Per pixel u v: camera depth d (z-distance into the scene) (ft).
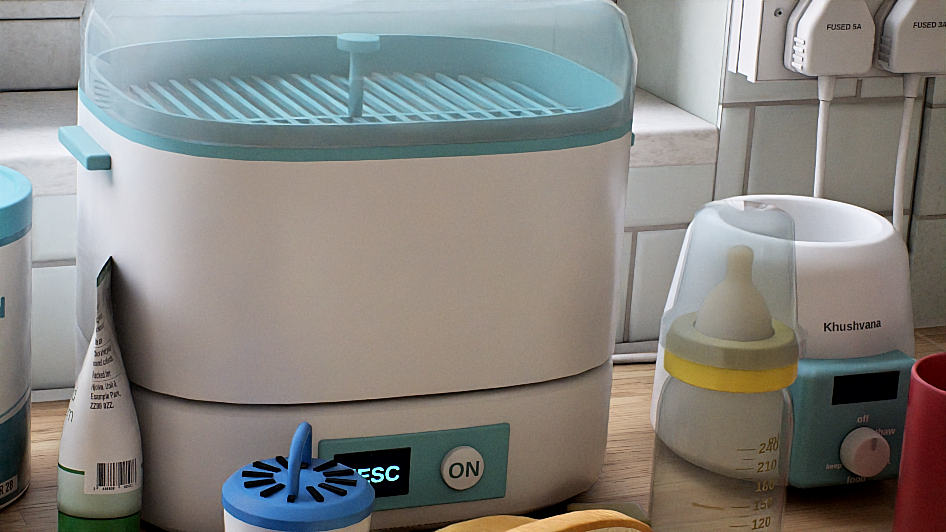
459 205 3.658
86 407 3.578
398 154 3.591
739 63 4.699
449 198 3.647
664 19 4.986
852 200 4.967
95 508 3.617
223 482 3.681
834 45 4.585
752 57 4.637
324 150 3.548
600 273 3.855
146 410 3.693
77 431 3.597
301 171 3.548
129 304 3.676
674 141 4.753
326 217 3.581
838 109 4.887
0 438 3.807
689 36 4.888
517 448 3.836
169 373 3.652
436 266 3.673
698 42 4.854
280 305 3.604
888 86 4.919
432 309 3.692
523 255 3.734
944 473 3.751
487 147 3.648
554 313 3.800
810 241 4.359
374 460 3.721
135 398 3.707
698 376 3.578
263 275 3.586
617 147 3.811
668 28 4.972
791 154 4.874
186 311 3.610
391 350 3.685
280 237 3.572
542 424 3.849
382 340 3.674
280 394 3.647
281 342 3.622
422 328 3.695
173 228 3.584
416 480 3.766
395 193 3.609
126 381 3.646
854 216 4.294
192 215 3.564
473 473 3.786
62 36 4.724
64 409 4.316
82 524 3.626
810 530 3.978
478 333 3.738
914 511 3.812
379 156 3.581
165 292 3.618
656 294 4.845
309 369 3.647
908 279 4.172
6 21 4.673
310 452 3.529
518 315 3.762
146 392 3.702
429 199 3.634
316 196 3.566
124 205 3.648
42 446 4.136
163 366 3.653
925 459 3.776
